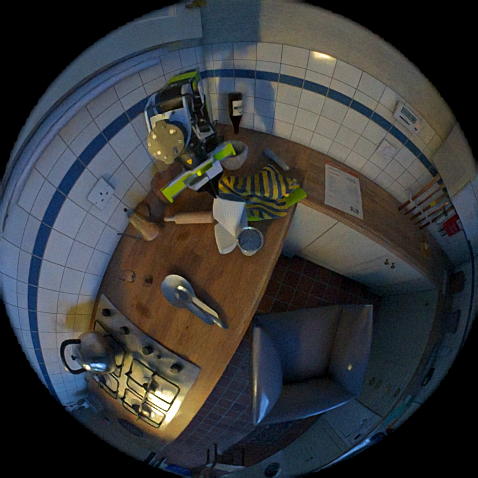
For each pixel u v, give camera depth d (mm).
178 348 403
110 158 339
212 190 339
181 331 425
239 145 583
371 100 272
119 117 275
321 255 1053
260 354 549
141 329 418
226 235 519
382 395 341
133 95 259
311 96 421
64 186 210
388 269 725
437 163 192
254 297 464
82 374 238
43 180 123
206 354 400
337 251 885
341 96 346
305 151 680
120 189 445
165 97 160
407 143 303
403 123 234
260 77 418
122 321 416
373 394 444
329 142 600
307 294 1305
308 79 347
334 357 647
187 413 292
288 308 1269
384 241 517
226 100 598
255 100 553
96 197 346
